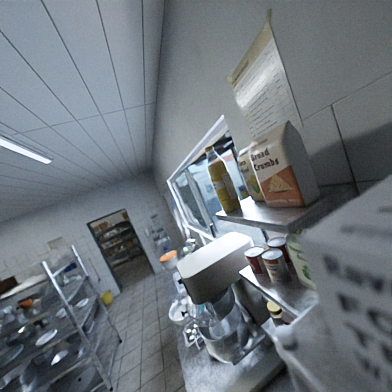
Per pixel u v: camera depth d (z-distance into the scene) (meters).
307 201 0.362
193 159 1.443
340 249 0.125
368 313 0.125
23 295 3.656
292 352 0.203
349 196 0.391
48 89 0.980
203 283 0.751
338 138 0.386
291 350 0.204
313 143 0.440
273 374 0.791
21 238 3.669
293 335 0.211
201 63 0.725
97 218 4.145
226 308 0.774
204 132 0.953
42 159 1.586
